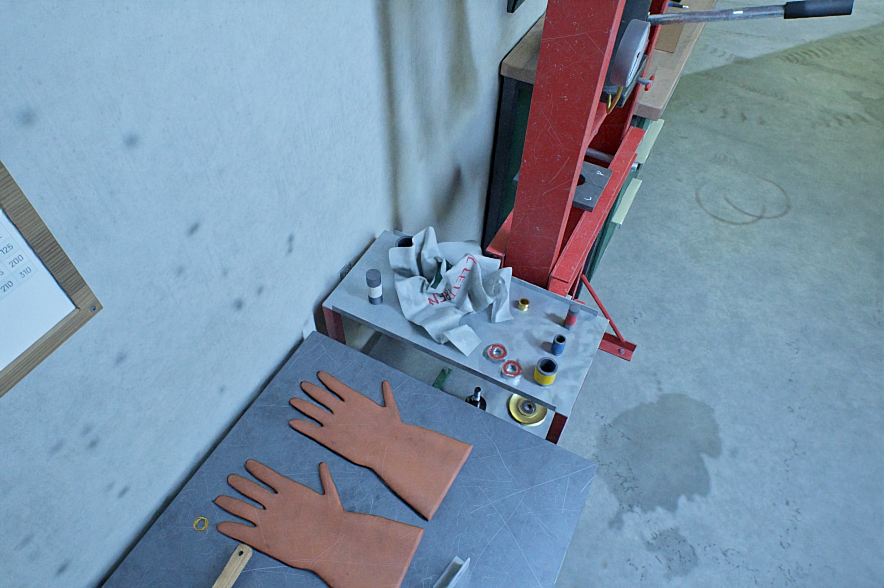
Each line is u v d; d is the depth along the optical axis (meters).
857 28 3.838
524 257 1.238
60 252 0.627
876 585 1.715
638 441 1.972
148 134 0.702
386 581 0.917
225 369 1.040
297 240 1.091
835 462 1.949
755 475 1.912
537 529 0.981
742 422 2.030
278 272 1.074
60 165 0.618
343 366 1.168
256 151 0.891
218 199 0.855
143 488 0.958
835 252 2.557
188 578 0.919
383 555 0.941
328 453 1.053
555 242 1.166
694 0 1.973
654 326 2.277
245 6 0.763
